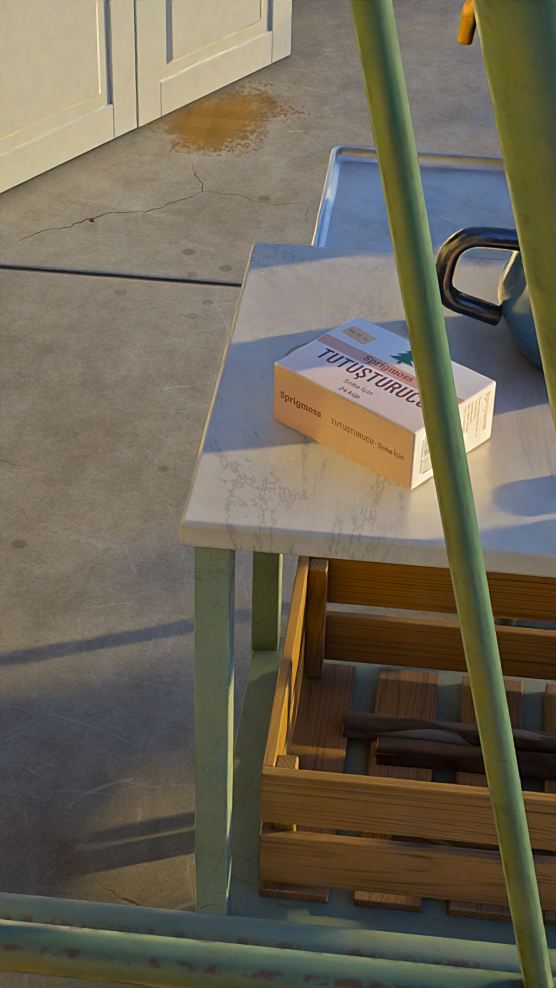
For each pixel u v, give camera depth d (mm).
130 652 2080
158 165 2998
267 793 1431
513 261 1370
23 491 2309
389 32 655
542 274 845
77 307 2653
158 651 2082
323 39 3400
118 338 2591
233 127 3109
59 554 2214
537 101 794
